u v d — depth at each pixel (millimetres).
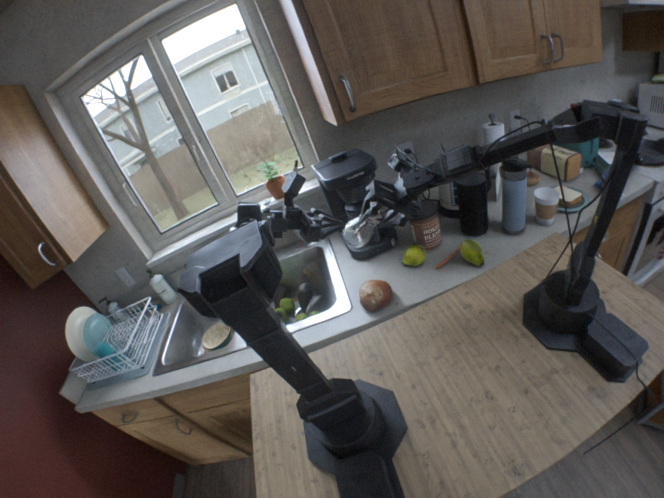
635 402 814
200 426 1011
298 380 332
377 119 1068
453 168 433
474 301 633
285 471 447
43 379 790
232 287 237
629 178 785
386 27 615
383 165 1181
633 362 313
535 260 650
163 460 1218
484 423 406
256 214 476
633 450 681
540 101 1110
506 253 765
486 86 1045
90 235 921
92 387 869
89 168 923
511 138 384
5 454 505
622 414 813
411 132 1120
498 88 1055
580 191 824
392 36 631
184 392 835
